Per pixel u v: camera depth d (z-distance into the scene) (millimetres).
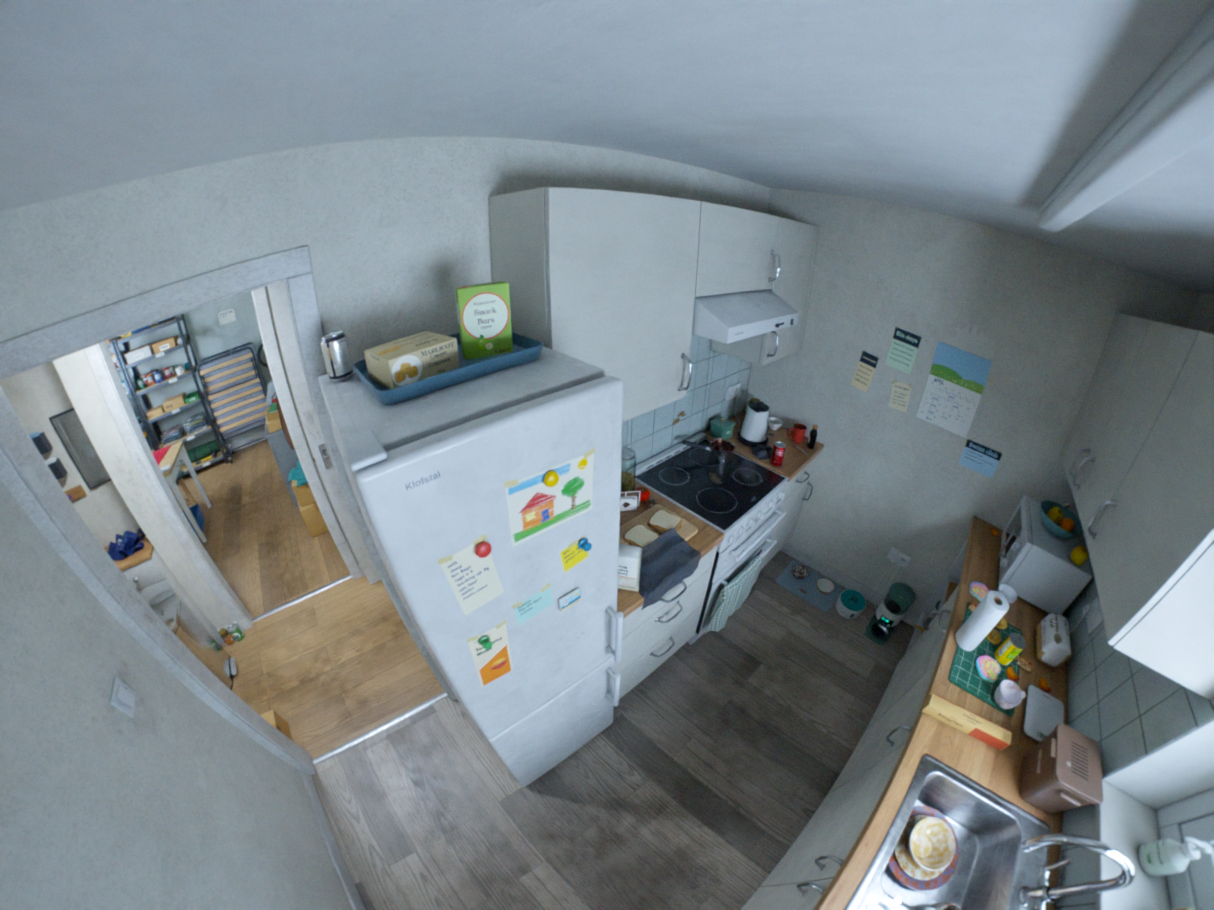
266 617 1986
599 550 1020
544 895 989
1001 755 673
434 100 568
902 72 324
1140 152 166
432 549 667
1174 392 472
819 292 1999
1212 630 280
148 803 376
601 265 1046
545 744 1314
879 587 2249
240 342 3426
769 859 1091
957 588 1391
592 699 1404
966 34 198
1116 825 326
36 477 401
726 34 345
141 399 2676
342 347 811
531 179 1102
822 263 1919
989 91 278
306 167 667
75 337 402
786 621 2251
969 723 761
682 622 1814
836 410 2169
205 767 633
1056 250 996
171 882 301
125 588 634
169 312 558
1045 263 1056
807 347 2177
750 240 1465
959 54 234
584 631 1137
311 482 1992
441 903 897
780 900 693
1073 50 145
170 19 130
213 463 3500
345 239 824
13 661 245
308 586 2283
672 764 1539
